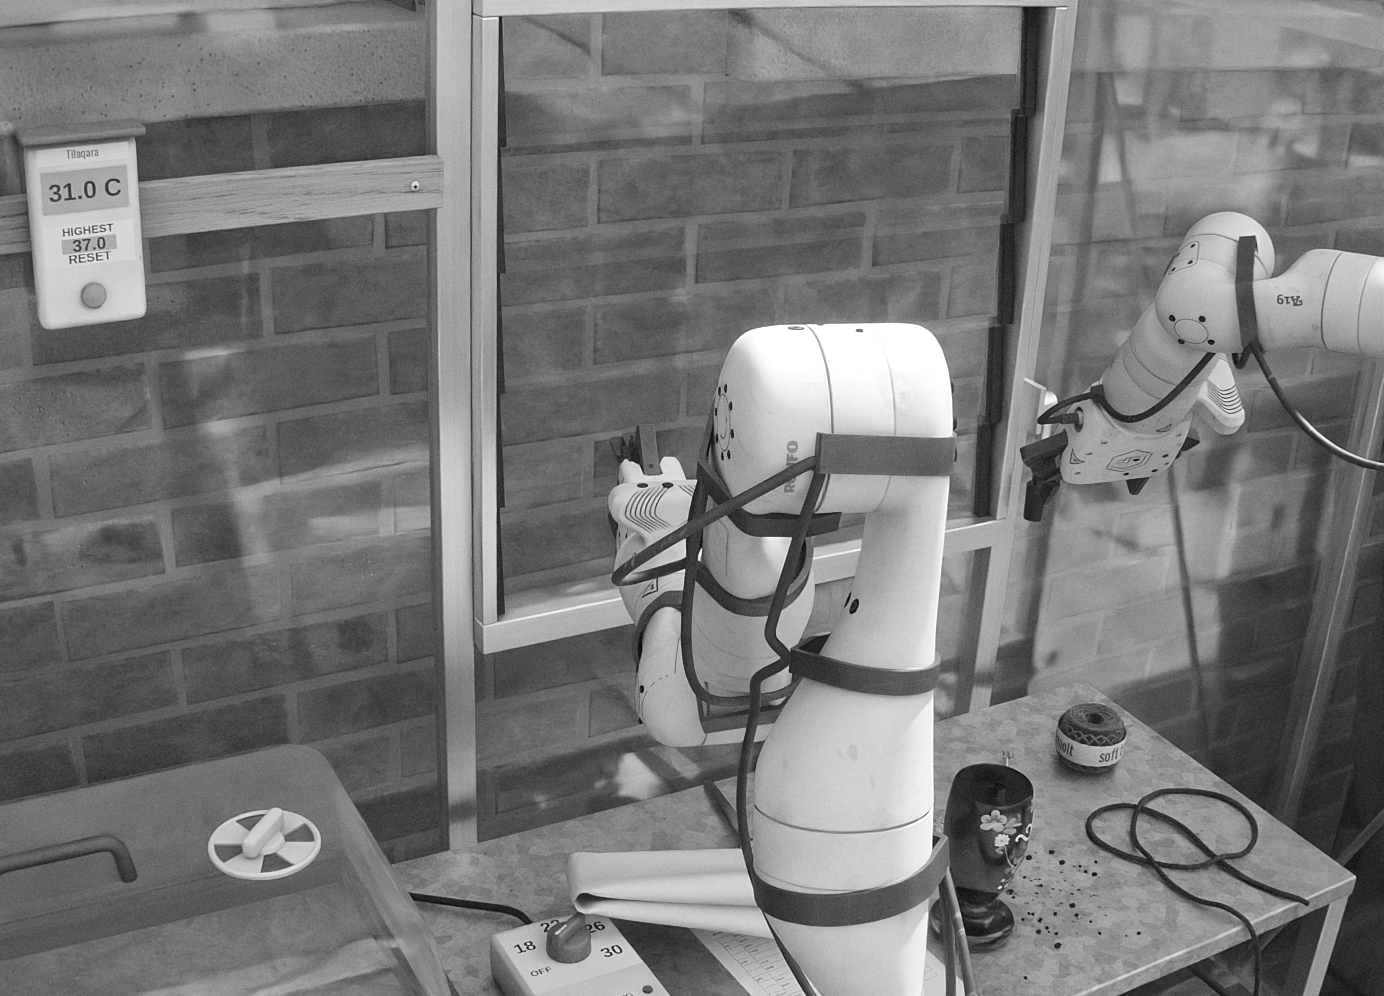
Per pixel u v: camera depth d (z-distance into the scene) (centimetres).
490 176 131.1
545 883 149.0
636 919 134.3
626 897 133.4
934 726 176.7
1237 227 115.9
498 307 138.4
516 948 133.5
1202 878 152.8
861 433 76.4
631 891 133.3
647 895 133.5
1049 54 153.2
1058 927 145.7
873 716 79.4
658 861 140.5
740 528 81.2
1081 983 138.6
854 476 77.3
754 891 84.1
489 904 144.1
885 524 81.2
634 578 84.5
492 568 145.3
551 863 151.8
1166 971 142.6
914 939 82.4
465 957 138.9
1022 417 168.2
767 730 105.3
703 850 142.4
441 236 133.2
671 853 141.8
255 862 114.5
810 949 81.8
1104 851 156.6
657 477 125.8
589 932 133.4
